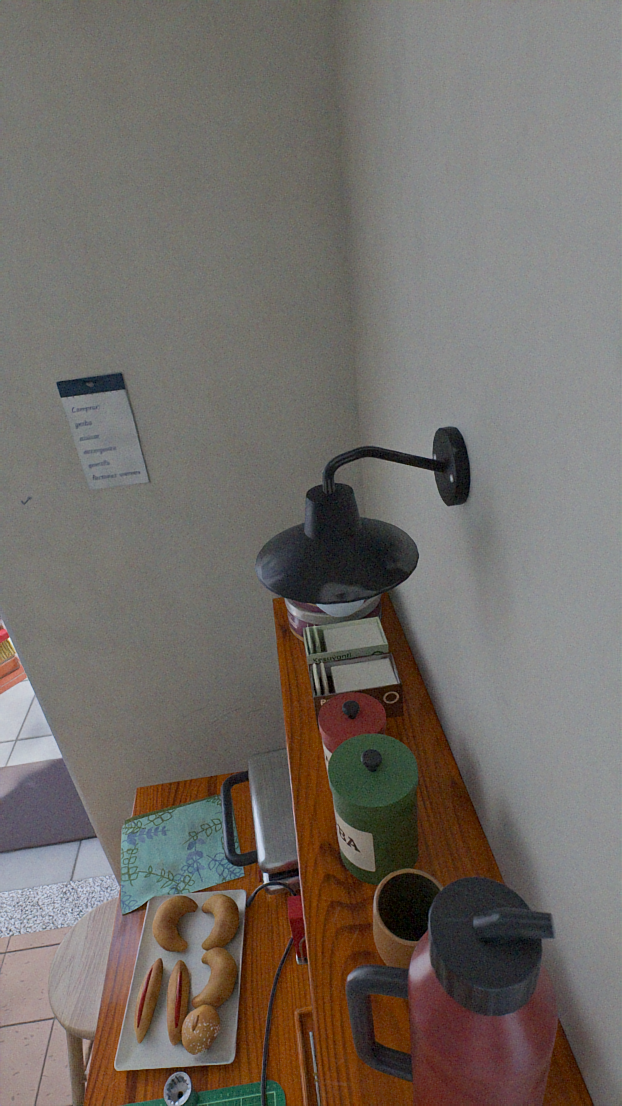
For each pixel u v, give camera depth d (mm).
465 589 642
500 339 456
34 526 1244
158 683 1472
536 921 336
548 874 521
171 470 1215
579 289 338
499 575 533
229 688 1501
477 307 492
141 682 1465
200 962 1070
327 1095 516
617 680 359
